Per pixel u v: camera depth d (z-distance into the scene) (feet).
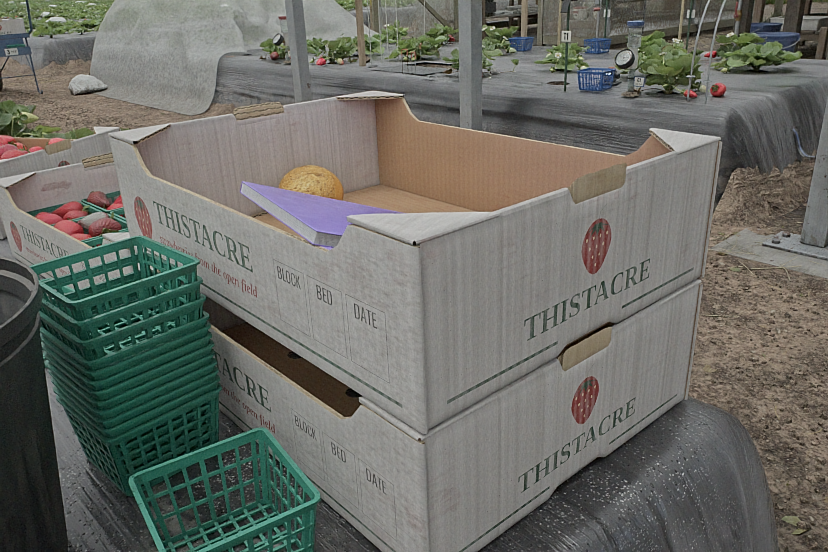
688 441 2.012
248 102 12.725
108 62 17.365
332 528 1.744
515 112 8.427
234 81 13.061
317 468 1.794
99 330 1.922
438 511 1.488
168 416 1.858
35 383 1.453
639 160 2.070
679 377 2.115
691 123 6.904
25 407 1.412
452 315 1.339
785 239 6.048
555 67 9.564
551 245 1.491
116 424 1.765
